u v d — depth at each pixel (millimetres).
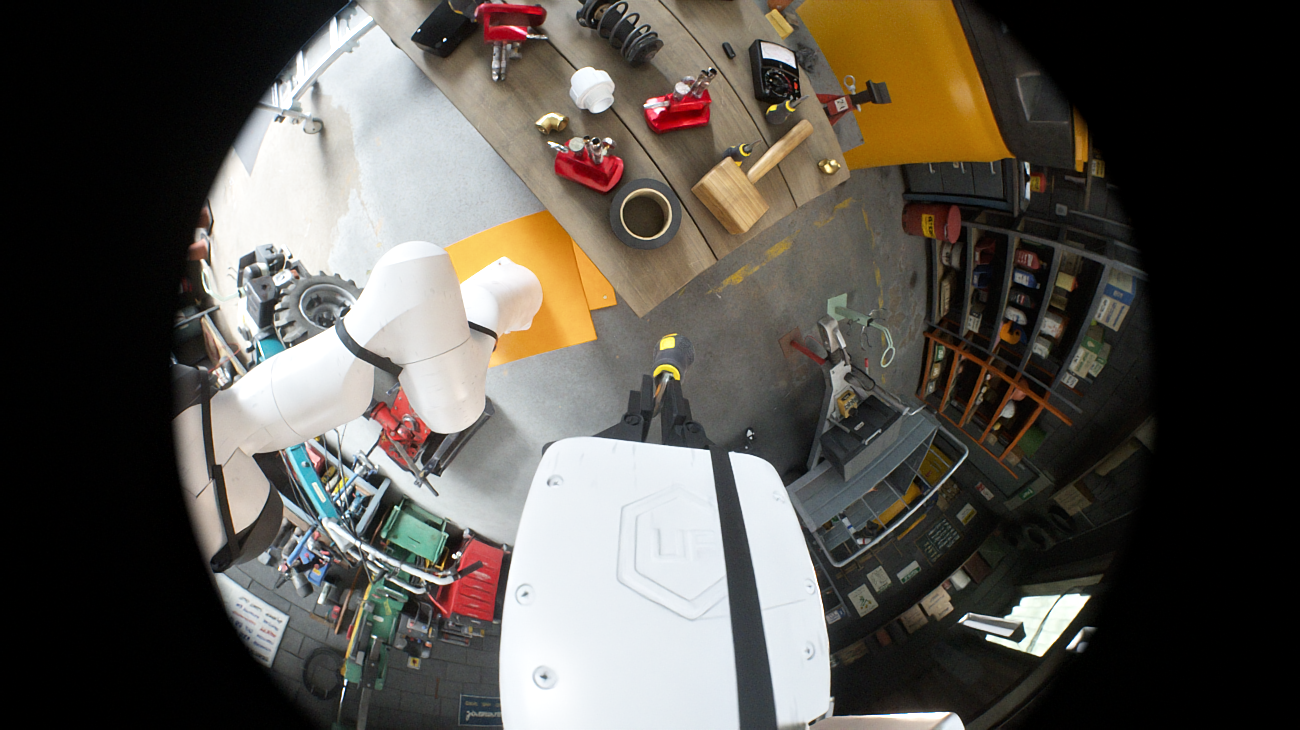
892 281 1465
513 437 1480
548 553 52
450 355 220
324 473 946
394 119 377
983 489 1838
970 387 1756
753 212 345
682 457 90
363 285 736
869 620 2106
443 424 238
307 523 532
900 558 2440
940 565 1906
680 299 1256
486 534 2051
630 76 226
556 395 1392
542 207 879
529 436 1503
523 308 447
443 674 876
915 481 2962
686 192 358
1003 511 1427
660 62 216
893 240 1273
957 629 1090
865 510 2248
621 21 130
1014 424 1184
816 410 2020
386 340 158
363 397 160
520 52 154
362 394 158
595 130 273
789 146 305
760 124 300
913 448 1211
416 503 1630
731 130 304
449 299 205
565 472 74
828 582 2946
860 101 288
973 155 268
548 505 63
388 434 850
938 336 1797
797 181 369
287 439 79
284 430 75
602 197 338
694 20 163
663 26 169
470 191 740
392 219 651
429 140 528
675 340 204
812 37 275
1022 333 795
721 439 1908
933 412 839
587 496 68
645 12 145
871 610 2197
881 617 2021
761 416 1874
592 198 335
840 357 1097
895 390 2275
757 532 69
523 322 491
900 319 1701
